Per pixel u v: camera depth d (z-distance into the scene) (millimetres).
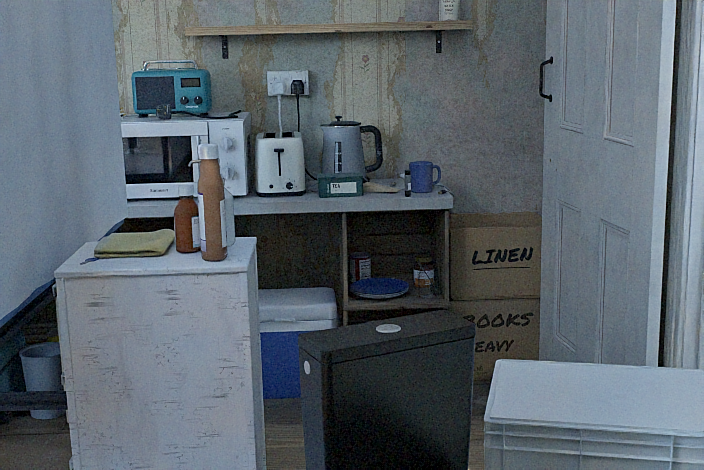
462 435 1851
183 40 3430
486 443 2079
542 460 2068
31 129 1951
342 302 3353
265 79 3469
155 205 3096
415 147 3539
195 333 1909
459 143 3541
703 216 2484
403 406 1774
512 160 3560
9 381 3234
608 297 2799
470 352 1814
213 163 1890
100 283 1881
